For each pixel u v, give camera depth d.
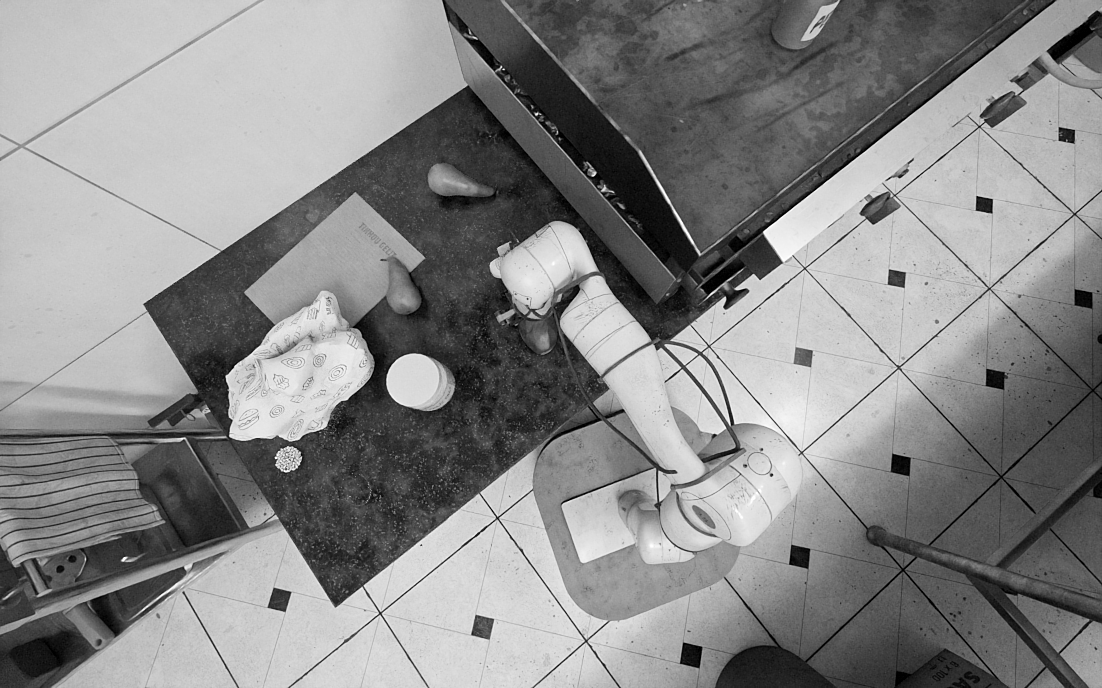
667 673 1.299
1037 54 0.698
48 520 0.705
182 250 0.824
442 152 0.917
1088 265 1.521
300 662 1.311
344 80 0.761
